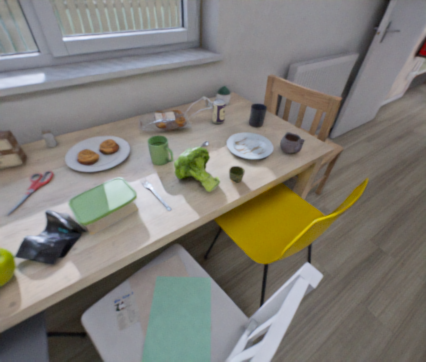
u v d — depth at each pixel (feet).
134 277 2.880
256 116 3.741
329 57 6.024
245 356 1.530
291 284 1.514
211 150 3.345
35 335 2.352
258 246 3.254
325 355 3.596
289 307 1.271
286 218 3.689
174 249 3.188
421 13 6.704
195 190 2.732
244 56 4.651
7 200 2.509
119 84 3.598
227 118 4.082
